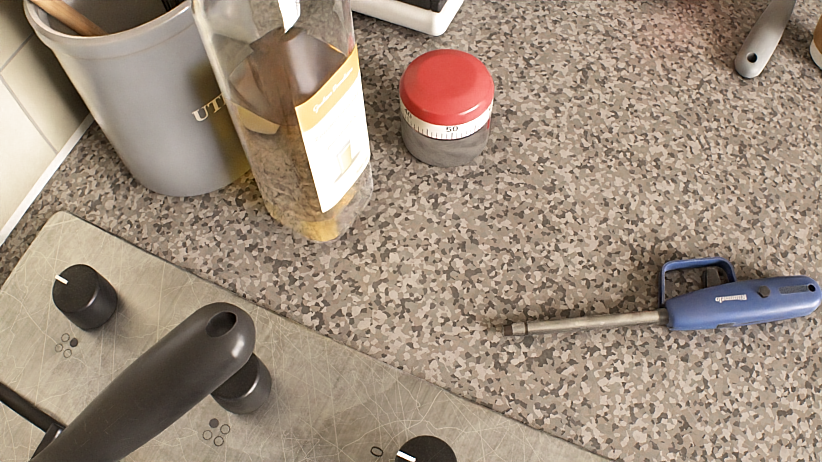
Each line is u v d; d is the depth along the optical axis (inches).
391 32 21.15
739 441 14.90
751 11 21.52
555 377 15.85
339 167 15.29
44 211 18.39
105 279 16.46
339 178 15.58
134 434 10.38
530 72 20.24
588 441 15.10
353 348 16.32
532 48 20.71
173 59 14.06
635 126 19.23
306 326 16.62
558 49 20.68
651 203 18.01
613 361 15.98
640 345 16.14
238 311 10.67
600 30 21.06
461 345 16.30
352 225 17.91
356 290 17.04
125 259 17.33
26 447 14.95
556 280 17.03
